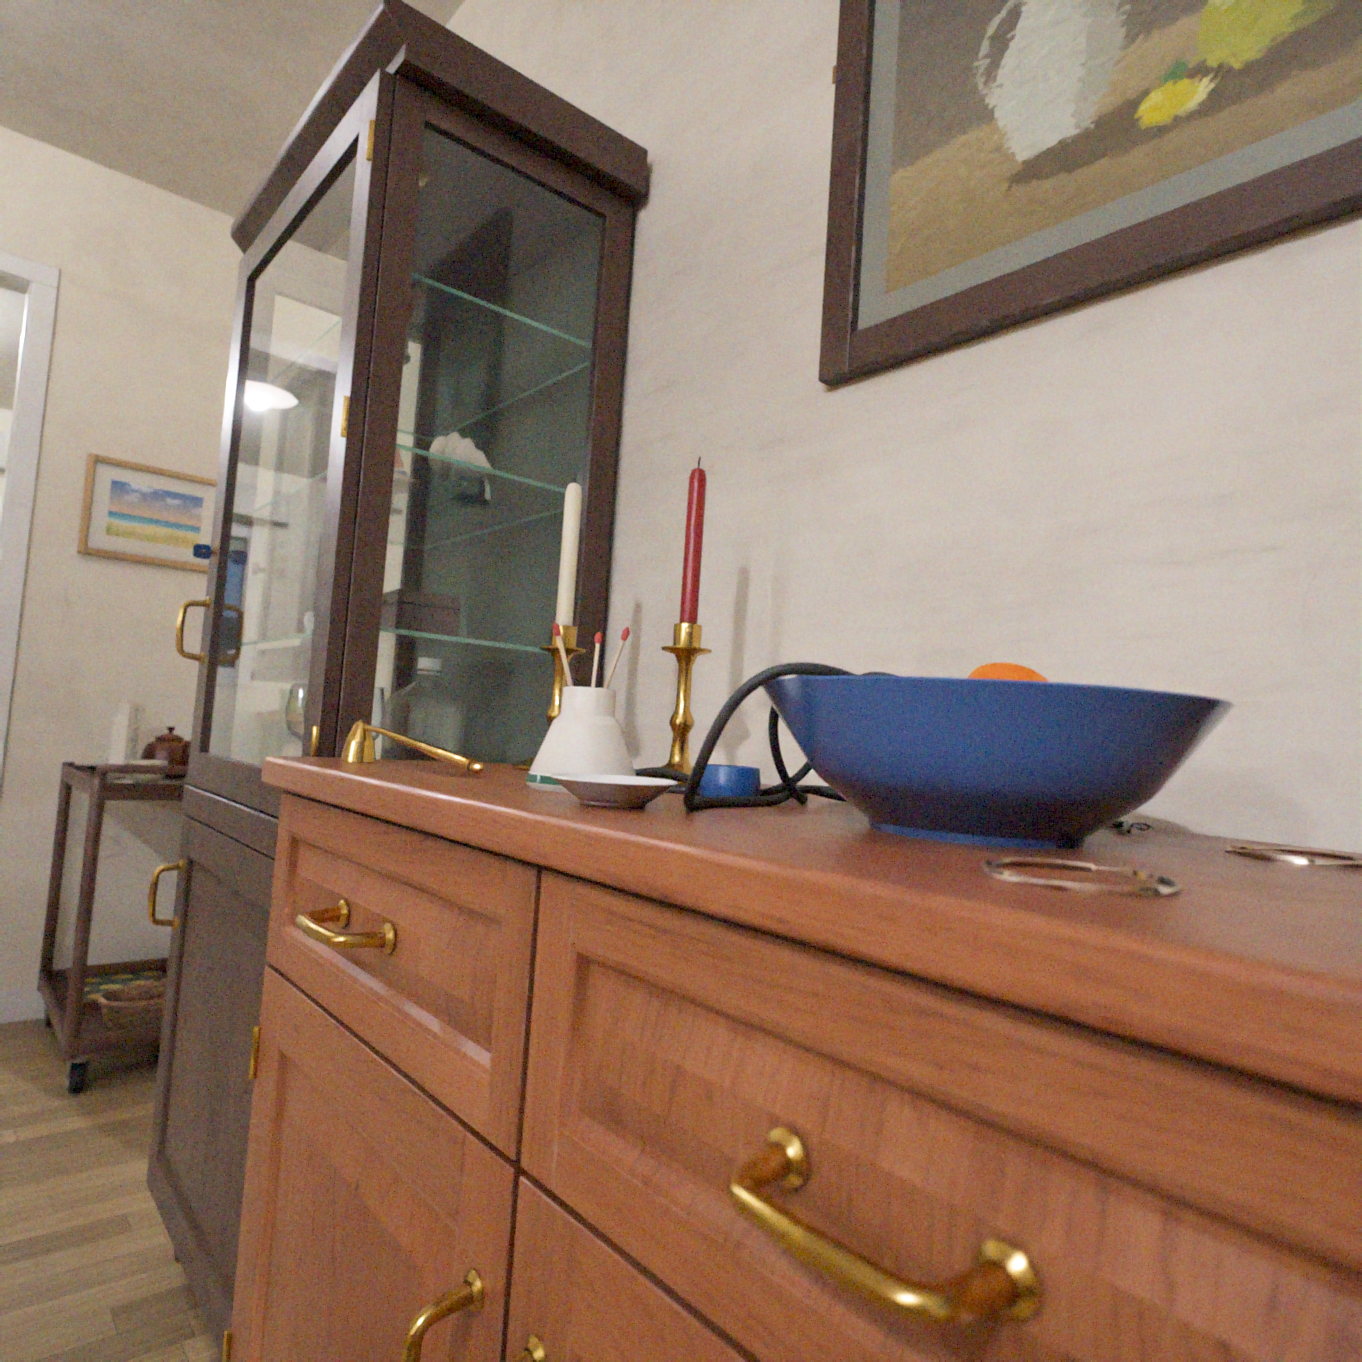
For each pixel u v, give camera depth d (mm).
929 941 301
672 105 1317
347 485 1062
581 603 1277
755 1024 380
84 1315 1334
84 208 2628
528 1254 490
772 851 393
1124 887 329
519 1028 518
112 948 2659
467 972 574
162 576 2752
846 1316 331
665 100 1332
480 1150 539
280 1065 836
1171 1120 252
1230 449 695
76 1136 1875
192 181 2706
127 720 2447
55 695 2573
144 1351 1268
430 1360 571
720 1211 391
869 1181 328
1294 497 659
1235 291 703
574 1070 481
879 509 953
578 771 674
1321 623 639
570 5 1587
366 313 1079
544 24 1658
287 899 865
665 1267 406
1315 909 326
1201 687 695
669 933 425
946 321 881
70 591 2598
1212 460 705
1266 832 653
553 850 483
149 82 2285
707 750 520
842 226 1000
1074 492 789
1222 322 708
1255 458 681
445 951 600
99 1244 1509
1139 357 756
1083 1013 261
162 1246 1515
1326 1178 224
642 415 1303
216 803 1354
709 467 1175
